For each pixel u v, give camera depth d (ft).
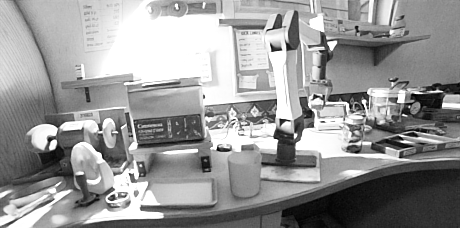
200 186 1.656
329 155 2.038
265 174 1.762
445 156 1.749
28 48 2.336
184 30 2.874
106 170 1.487
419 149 1.783
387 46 3.308
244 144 2.416
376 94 2.690
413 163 1.633
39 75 2.406
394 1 3.501
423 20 3.695
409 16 3.617
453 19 3.807
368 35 3.039
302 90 3.340
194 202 1.413
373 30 3.472
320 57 2.212
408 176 2.280
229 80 3.134
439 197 2.092
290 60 1.696
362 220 3.007
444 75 4.079
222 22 2.815
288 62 1.683
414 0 3.564
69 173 1.690
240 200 1.438
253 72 3.148
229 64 3.091
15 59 2.188
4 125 2.015
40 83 2.404
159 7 2.617
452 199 2.026
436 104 2.956
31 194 1.521
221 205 1.386
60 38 2.504
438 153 1.804
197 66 2.997
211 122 3.194
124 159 2.199
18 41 2.257
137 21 2.702
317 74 2.339
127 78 2.436
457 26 3.858
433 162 1.668
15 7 2.336
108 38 2.644
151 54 2.844
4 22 2.197
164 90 1.851
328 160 1.921
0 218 1.319
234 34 2.991
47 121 2.021
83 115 2.098
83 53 2.606
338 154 2.021
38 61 2.421
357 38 2.800
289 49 1.648
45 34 2.467
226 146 2.631
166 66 2.920
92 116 2.126
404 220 2.417
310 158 1.904
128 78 2.439
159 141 1.917
